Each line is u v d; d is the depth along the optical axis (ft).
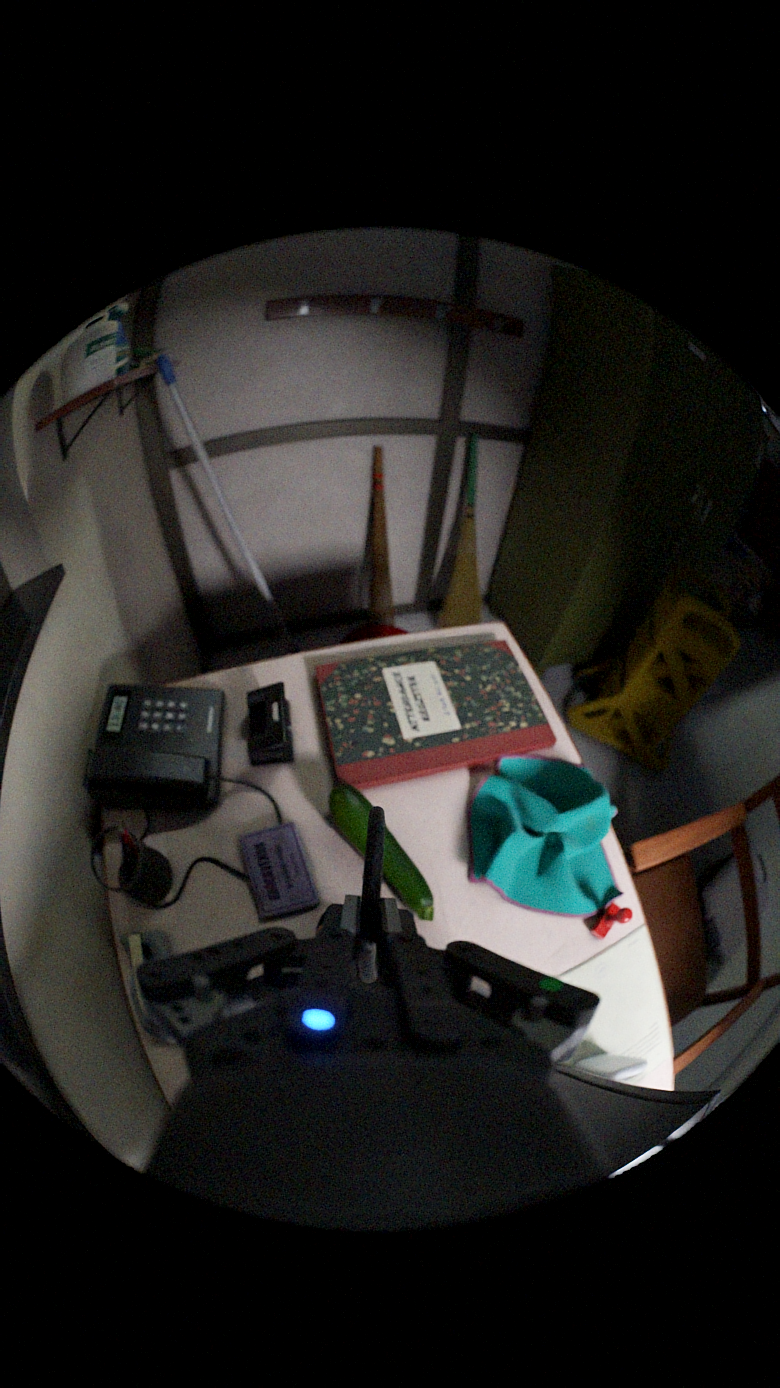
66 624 1.596
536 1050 0.206
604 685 5.101
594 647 5.090
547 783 1.818
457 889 1.598
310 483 3.833
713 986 2.968
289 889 1.520
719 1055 2.094
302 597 5.267
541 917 1.530
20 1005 0.482
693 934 2.225
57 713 1.460
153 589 3.284
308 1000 0.241
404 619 5.915
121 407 1.803
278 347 2.220
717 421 1.715
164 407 2.377
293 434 3.166
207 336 1.797
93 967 1.131
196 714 1.860
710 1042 1.103
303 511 4.134
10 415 0.439
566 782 1.828
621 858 1.668
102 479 1.866
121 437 2.032
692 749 5.018
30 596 1.255
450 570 5.538
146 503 2.981
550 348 2.341
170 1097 0.914
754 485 3.912
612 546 3.453
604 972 1.366
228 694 2.048
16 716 1.091
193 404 2.498
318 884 1.584
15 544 1.122
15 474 0.801
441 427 3.445
